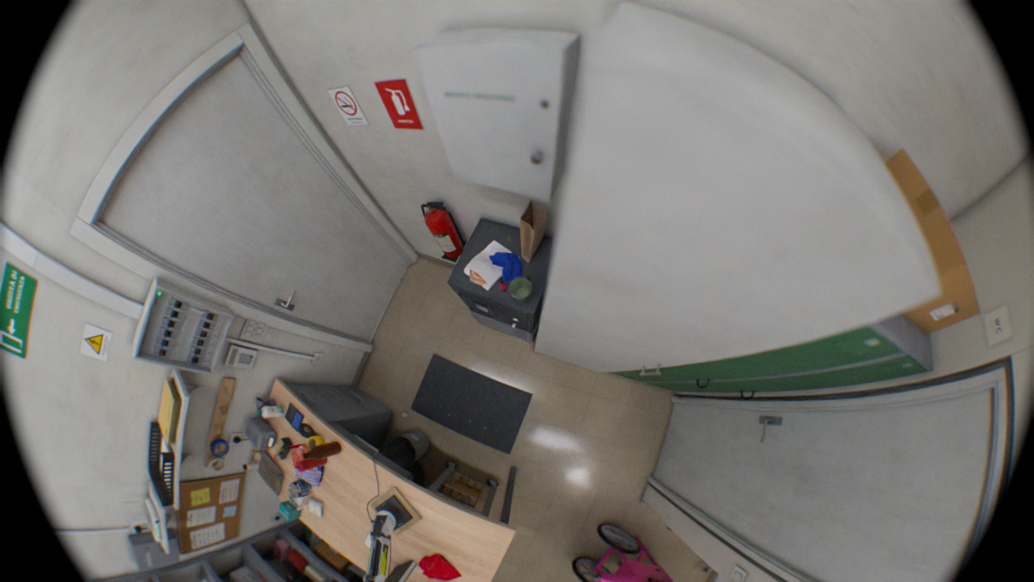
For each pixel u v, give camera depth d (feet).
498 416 5.640
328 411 3.601
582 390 5.827
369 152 3.350
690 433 4.264
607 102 0.458
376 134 2.903
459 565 2.138
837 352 0.923
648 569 2.617
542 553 4.060
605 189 0.712
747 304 0.893
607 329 2.057
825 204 0.344
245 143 1.959
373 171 3.857
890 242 0.235
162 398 0.993
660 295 1.171
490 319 5.139
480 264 3.529
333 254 4.468
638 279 1.119
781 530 1.142
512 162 2.114
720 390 3.543
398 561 2.096
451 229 4.356
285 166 2.772
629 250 0.945
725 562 1.490
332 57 1.723
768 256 0.607
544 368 6.099
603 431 5.372
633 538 3.751
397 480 2.700
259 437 2.430
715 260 0.763
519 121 1.673
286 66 1.800
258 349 2.892
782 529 1.140
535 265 3.696
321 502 2.387
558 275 1.422
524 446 5.326
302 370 3.989
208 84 1.029
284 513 1.975
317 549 2.935
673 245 0.804
